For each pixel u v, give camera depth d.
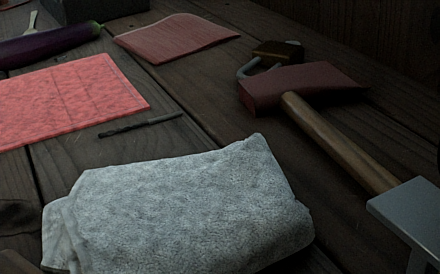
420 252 0.210
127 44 0.750
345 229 0.384
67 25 0.767
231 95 0.594
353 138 0.495
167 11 0.904
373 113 0.535
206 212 0.366
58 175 0.476
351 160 0.427
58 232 0.370
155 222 0.360
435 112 0.528
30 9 1.016
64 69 0.695
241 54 0.700
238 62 0.677
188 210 0.369
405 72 0.738
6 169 0.490
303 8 0.936
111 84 0.637
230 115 0.553
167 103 0.588
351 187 0.429
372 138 0.493
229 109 0.565
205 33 0.754
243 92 0.563
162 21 0.819
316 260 0.359
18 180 0.472
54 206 0.415
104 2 0.861
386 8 0.732
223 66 0.669
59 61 0.735
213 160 0.435
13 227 0.409
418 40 0.692
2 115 0.587
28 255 0.381
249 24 0.808
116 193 0.406
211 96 0.595
